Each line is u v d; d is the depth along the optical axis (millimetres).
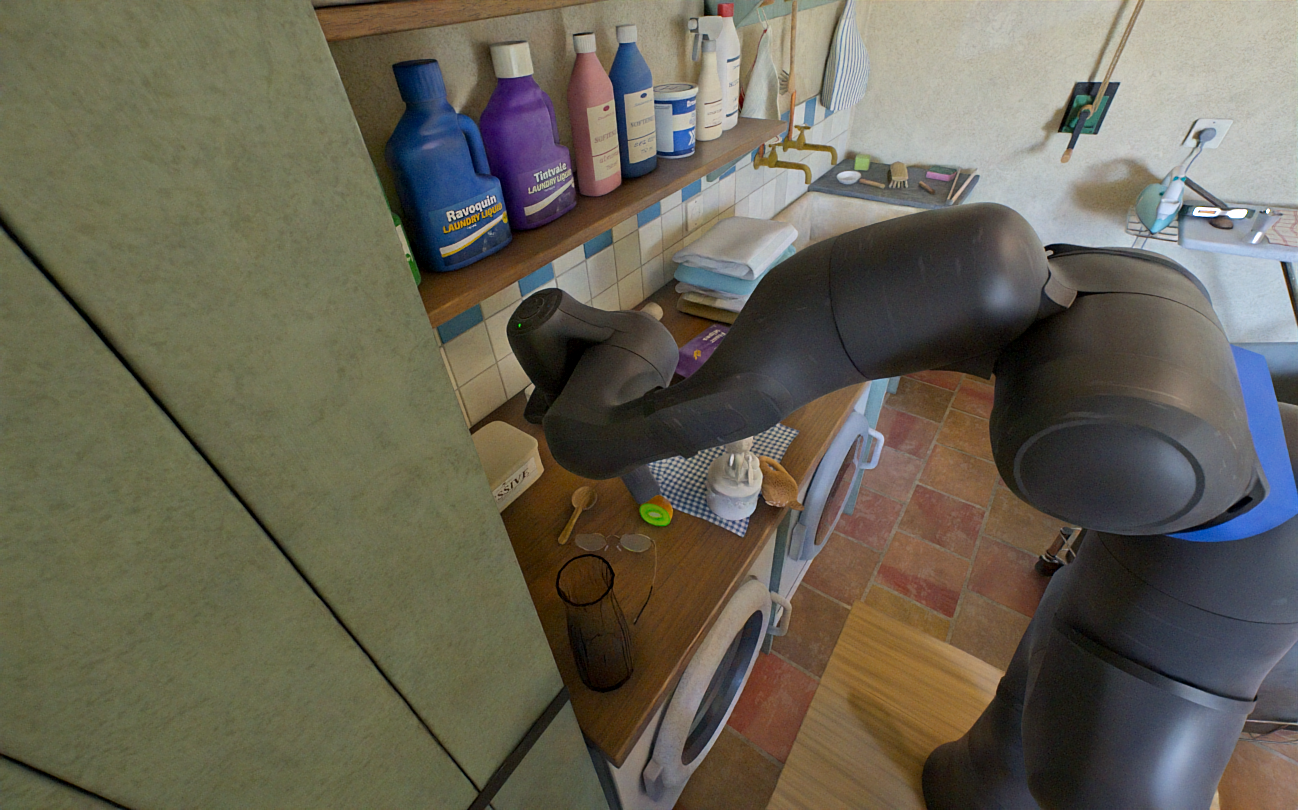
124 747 238
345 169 231
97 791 236
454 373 1059
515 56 787
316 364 248
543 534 920
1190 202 1840
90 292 182
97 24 165
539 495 988
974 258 311
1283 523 295
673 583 833
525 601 455
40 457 185
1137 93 1855
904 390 2545
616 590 830
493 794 513
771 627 1306
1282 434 296
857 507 2040
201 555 235
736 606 1059
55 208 170
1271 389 302
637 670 734
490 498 377
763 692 1554
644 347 541
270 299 224
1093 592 397
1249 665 350
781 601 1212
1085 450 269
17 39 155
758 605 1121
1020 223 318
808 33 1804
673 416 435
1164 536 335
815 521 1376
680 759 1009
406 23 571
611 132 979
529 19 947
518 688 493
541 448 1083
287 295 229
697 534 901
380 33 555
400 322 276
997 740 558
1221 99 1761
